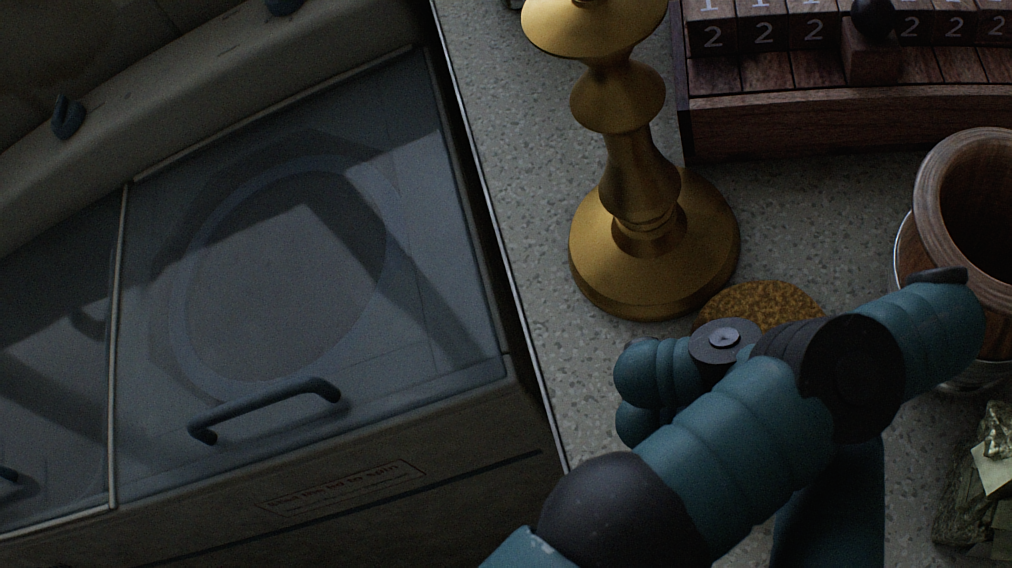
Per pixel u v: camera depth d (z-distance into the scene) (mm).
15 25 569
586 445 329
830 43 335
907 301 77
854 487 79
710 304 327
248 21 589
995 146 234
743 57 349
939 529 259
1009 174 243
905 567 264
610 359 346
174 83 579
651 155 297
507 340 460
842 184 353
